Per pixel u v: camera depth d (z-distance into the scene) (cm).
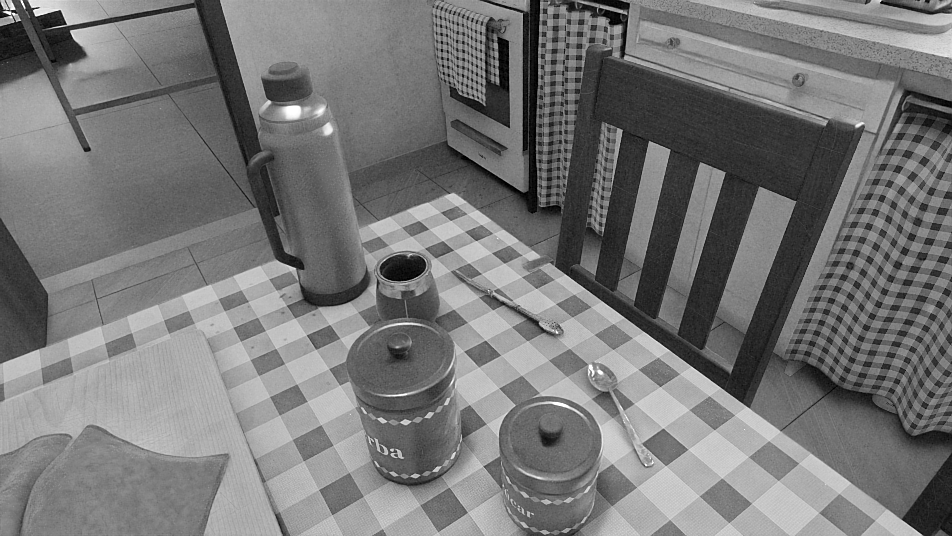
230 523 52.0
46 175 281.7
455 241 88.0
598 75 85.3
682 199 80.8
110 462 51.7
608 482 55.3
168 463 54.6
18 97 370.6
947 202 114.7
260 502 53.5
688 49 147.6
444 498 54.9
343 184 70.0
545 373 66.5
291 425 62.5
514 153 226.2
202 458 56.9
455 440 56.1
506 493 51.4
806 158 65.4
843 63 118.7
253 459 59.3
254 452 60.0
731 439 58.4
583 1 170.3
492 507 53.9
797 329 149.7
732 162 72.7
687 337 87.2
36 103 360.4
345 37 222.6
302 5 208.6
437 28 221.5
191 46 440.2
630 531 51.5
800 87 128.5
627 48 163.2
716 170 153.7
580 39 178.4
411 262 70.2
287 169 65.6
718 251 78.6
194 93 360.3
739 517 52.0
